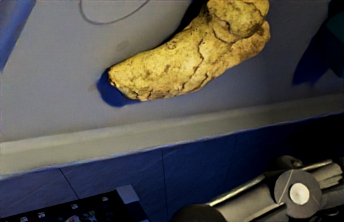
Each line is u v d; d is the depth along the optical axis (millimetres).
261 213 141
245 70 440
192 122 470
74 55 306
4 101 312
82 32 291
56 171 2700
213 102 466
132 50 331
